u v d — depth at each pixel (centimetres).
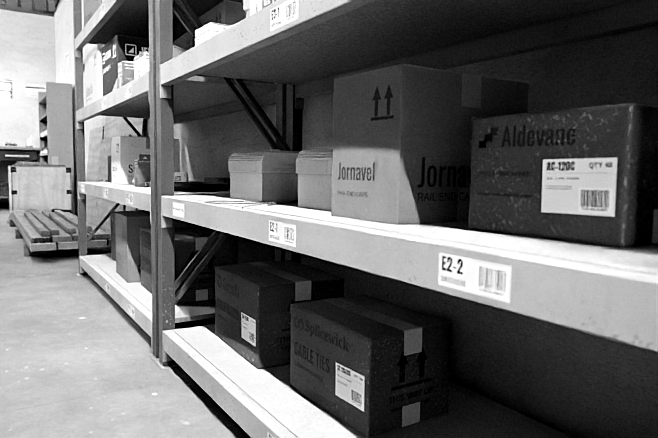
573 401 120.6
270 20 105.2
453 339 150.9
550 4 97.1
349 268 192.7
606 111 66.6
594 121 67.9
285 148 196.1
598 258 57.6
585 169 69.0
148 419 140.7
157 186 176.2
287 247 102.4
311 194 123.9
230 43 122.1
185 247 212.1
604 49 112.0
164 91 170.0
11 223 574.8
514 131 77.5
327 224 90.6
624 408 110.9
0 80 843.5
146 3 236.2
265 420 114.8
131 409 146.4
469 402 125.2
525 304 57.8
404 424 112.5
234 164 159.7
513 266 58.9
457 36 121.0
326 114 202.1
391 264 76.5
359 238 82.8
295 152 152.4
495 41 119.1
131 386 161.7
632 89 107.5
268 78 180.9
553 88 122.2
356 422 110.4
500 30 115.3
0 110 846.7
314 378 123.5
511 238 74.1
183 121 301.7
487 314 140.4
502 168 79.5
